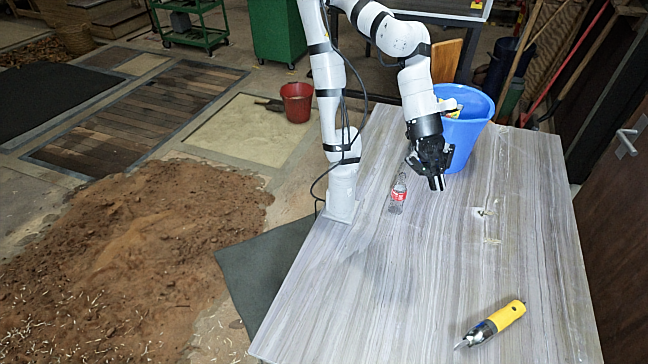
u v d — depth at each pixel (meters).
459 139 1.259
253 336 1.687
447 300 0.995
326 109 0.968
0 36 4.427
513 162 1.439
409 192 1.313
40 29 4.611
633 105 2.024
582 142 2.243
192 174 2.541
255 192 2.414
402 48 0.713
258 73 3.741
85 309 1.782
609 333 1.170
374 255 1.107
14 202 2.357
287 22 3.394
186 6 3.854
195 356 1.628
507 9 4.568
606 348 1.175
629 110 2.048
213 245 2.067
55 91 3.441
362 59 3.987
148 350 1.644
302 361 0.876
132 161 2.667
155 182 2.488
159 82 3.594
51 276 1.918
